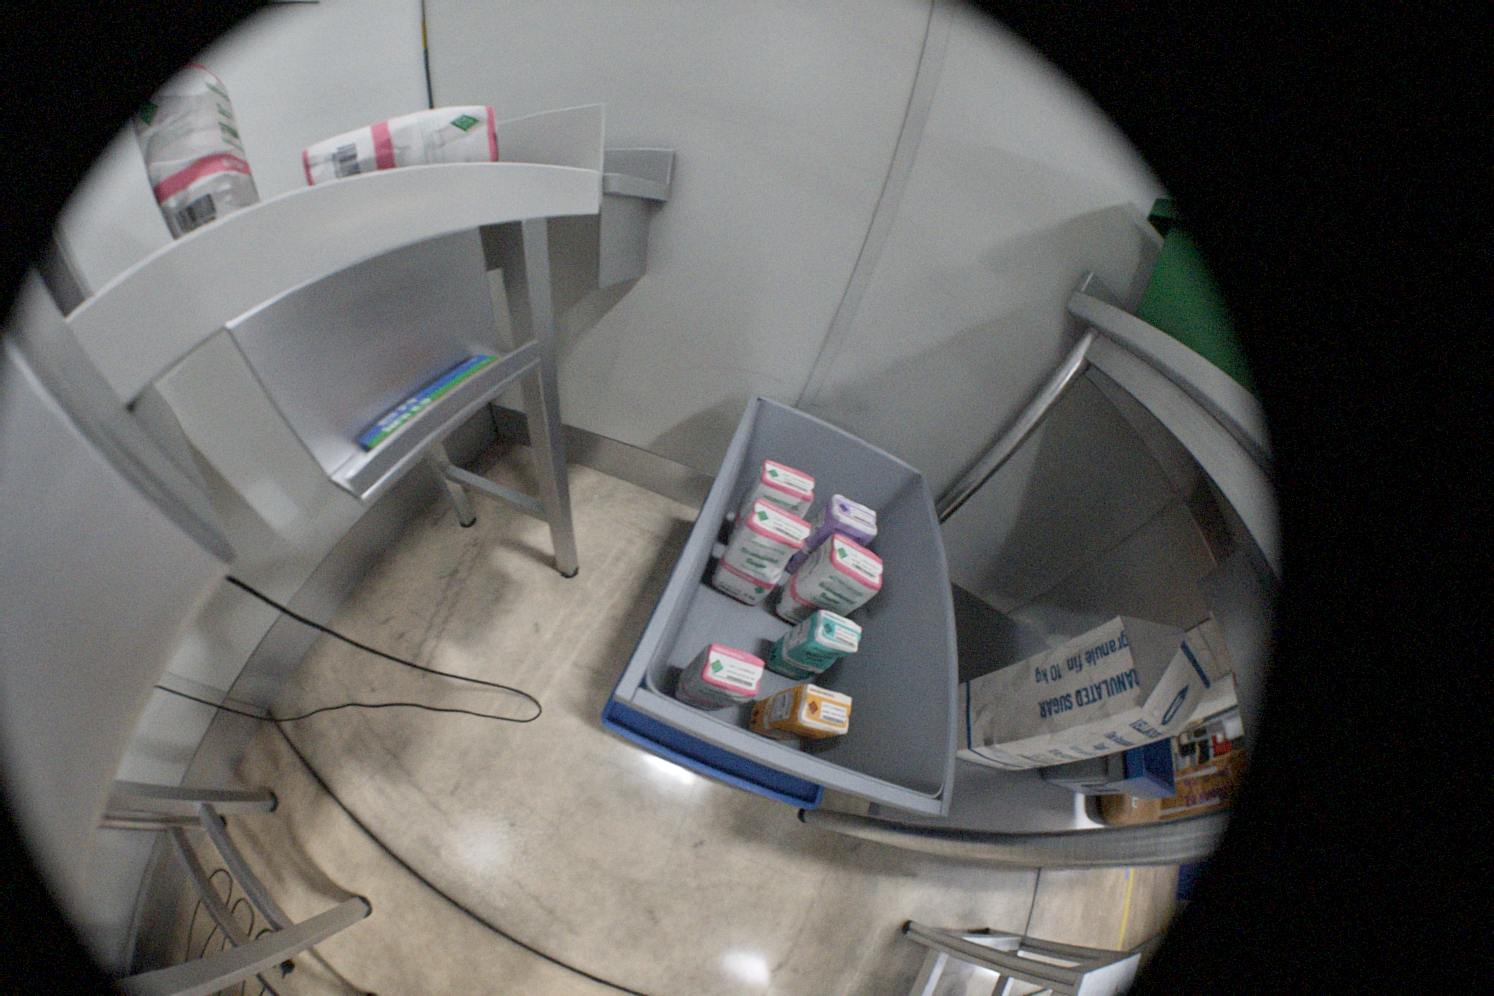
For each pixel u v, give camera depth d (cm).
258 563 49.0
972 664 48.4
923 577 39.1
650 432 84.4
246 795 38.1
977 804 32.9
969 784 35.3
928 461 51.3
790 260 38.5
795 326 47.4
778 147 24.1
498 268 56.1
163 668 6.0
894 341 39.6
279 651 58.7
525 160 25.2
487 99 25.1
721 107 21.5
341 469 19.5
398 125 11.9
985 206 14.7
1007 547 50.5
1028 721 24.8
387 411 21.5
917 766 25.6
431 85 20.9
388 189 11.2
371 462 17.6
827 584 48.8
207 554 7.5
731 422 70.9
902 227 25.0
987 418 37.6
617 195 31.2
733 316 51.4
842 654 43.3
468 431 99.1
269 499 47.6
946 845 21.3
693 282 49.2
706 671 39.7
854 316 40.4
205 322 7.0
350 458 20.2
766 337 51.7
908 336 37.4
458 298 21.6
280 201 6.4
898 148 15.8
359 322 15.5
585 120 19.4
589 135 21.1
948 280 26.7
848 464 54.5
